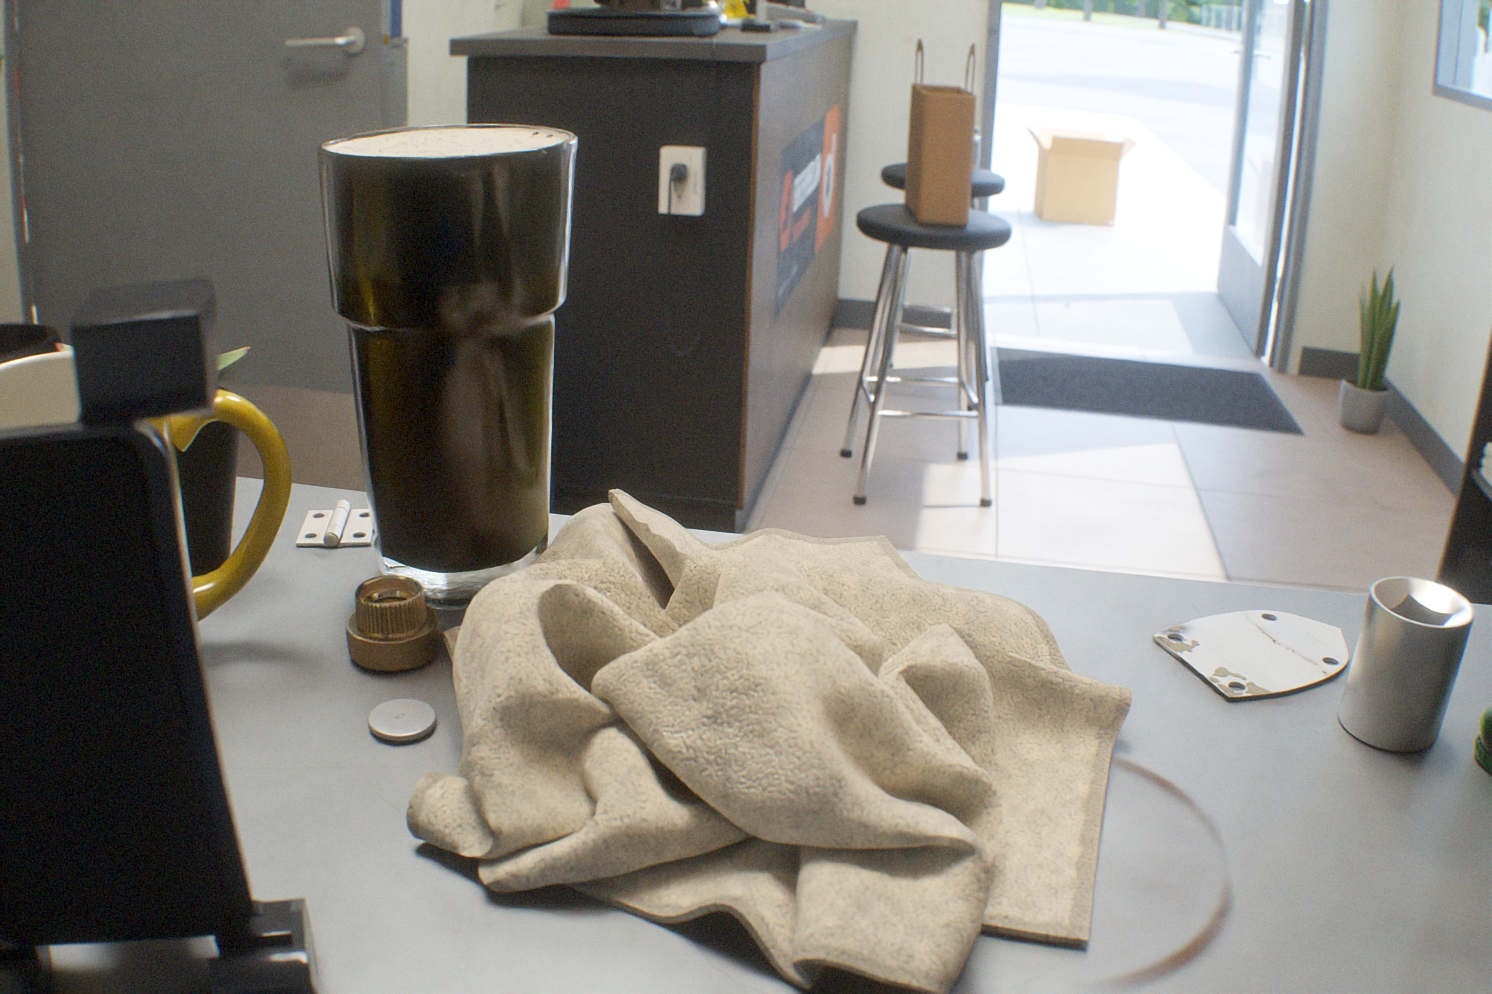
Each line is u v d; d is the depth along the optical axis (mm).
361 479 2674
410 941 276
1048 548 2641
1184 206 6996
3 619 212
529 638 318
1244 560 2608
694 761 300
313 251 2505
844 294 4117
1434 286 3235
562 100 2307
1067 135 6342
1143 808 335
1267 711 381
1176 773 350
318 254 2506
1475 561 2167
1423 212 3337
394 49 3890
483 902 292
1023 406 3487
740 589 361
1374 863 306
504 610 328
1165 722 376
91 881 238
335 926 278
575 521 446
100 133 2512
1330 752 358
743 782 293
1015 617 410
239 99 2417
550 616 335
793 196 2809
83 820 232
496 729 307
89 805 232
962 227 2626
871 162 3945
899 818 281
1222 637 423
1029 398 3541
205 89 2424
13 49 2461
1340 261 3774
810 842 287
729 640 309
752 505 2774
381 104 2363
